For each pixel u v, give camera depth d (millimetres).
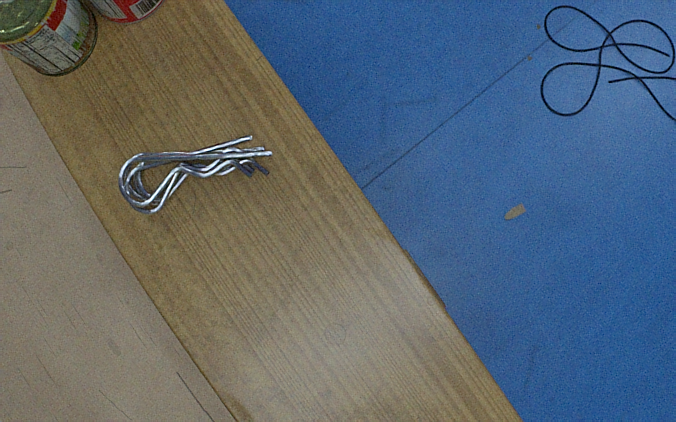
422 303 518
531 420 1156
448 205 1187
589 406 1158
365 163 1192
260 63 532
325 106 1200
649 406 1158
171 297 516
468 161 1194
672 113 1206
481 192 1189
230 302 516
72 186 553
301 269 519
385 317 516
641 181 1194
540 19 1218
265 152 511
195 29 534
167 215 522
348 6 1216
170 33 534
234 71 532
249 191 524
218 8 536
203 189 524
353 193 524
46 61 490
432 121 1199
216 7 536
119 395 539
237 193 523
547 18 1215
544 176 1193
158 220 521
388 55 1209
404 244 1181
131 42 533
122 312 545
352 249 521
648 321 1172
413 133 1197
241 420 509
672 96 1209
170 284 517
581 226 1186
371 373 513
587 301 1174
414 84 1205
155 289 517
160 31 534
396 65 1207
